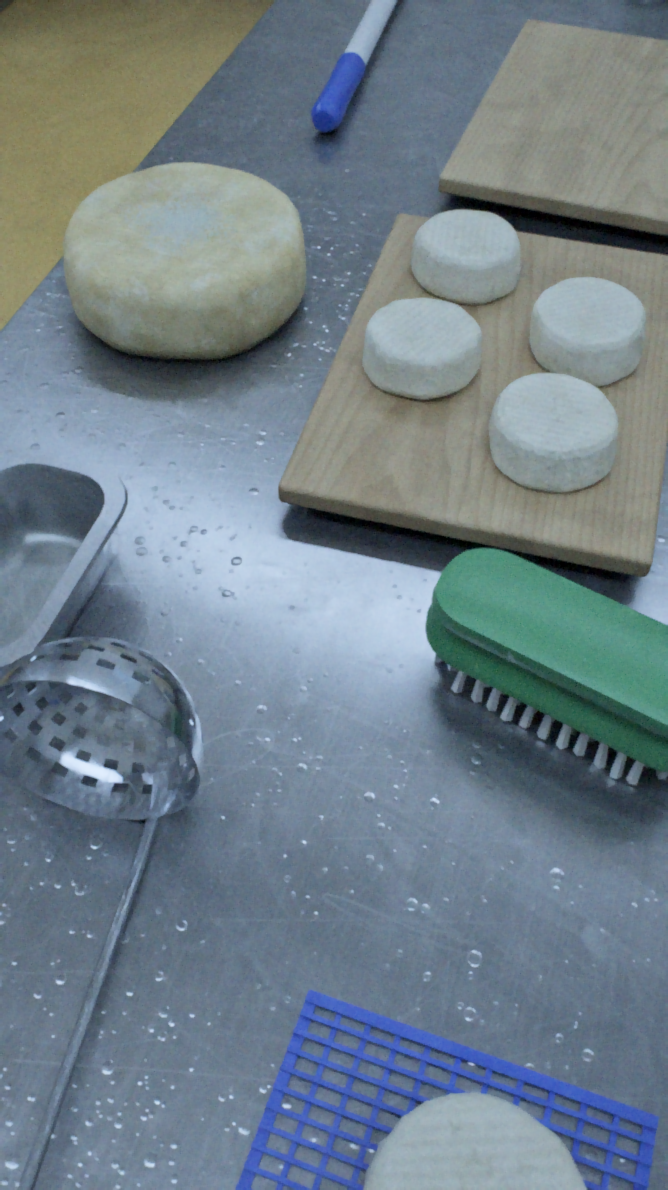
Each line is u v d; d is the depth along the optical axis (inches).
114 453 31.42
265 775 24.70
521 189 38.44
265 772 24.75
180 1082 20.50
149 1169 19.55
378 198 40.18
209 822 23.94
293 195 40.28
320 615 27.66
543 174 39.09
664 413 30.89
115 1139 19.86
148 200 34.99
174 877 23.12
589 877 23.16
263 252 33.02
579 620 23.78
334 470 29.35
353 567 28.69
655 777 24.72
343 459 29.62
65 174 106.10
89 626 27.40
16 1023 21.17
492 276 33.25
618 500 28.68
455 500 28.65
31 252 97.61
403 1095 20.28
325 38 48.58
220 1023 21.19
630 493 28.85
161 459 31.27
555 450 27.76
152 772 24.27
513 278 33.91
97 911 22.63
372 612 27.73
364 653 26.90
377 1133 19.95
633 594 28.15
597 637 23.49
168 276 32.26
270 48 47.93
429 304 31.61
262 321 33.61
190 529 29.53
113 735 24.65
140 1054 20.81
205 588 28.21
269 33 48.88
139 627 27.38
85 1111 20.16
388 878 23.13
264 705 25.91
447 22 49.69
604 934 22.37
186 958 22.01
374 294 34.43
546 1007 21.42
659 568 28.72
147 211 34.57
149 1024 21.17
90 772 24.46
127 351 33.91
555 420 28.40
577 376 31.26
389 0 48.92
